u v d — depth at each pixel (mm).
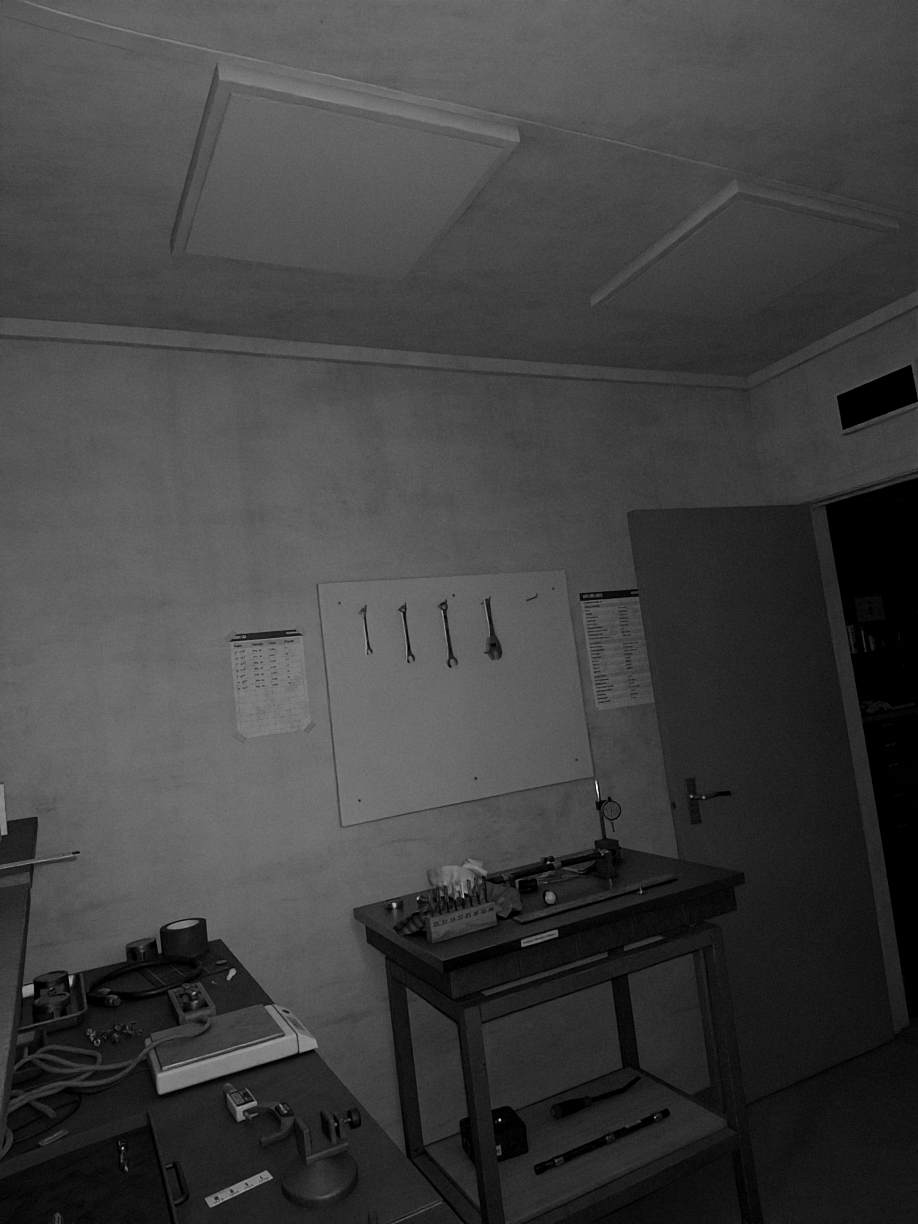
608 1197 1952
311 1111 1205
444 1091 2436
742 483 3349
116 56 1373
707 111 1700
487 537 2780
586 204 1997
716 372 3310
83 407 2270
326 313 2392
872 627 6028
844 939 2960
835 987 2912
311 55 1425
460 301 2417
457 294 2372
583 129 1715
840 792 3052
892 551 10356
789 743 2985
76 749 2140
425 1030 2438
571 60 1512
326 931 2353
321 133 1567
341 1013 2338
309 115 1514
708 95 1651
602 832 2558
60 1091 1368
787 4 1438
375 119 1551
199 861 2231
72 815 2114
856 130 1820
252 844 2298
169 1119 1228
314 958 2327
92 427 2273
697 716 2834
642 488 3114
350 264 2056
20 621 2126
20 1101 1320
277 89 1445
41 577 2163
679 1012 2841
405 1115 2234
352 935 2384
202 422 2409
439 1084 2433
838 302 2764
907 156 1944
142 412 2338
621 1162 2054
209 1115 1227
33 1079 1429
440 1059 2445
